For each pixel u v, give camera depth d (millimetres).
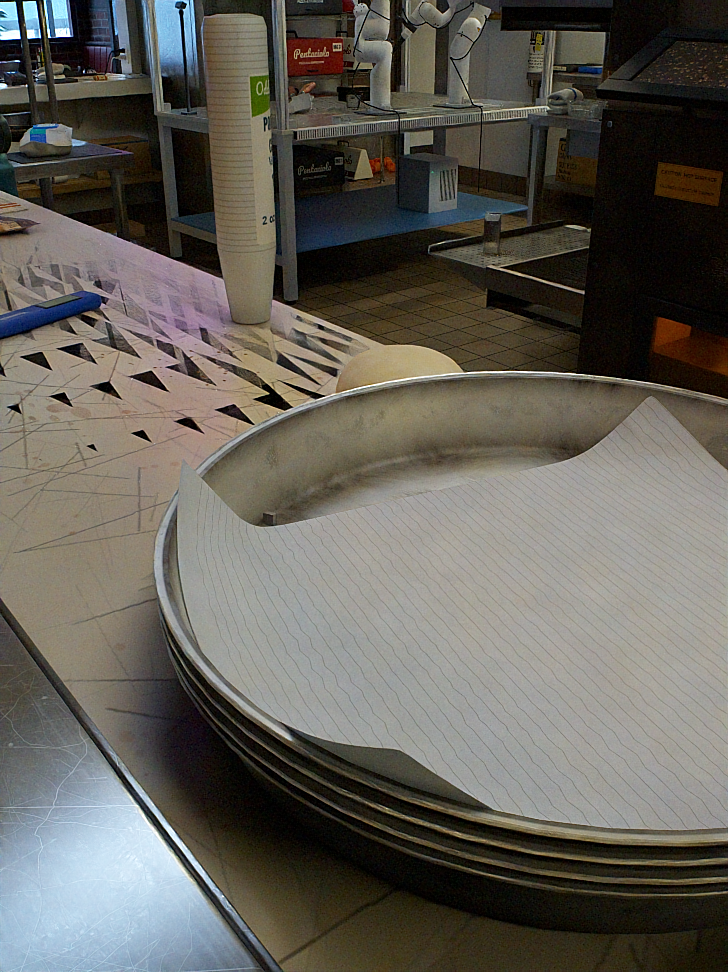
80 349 915
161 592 404
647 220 2030
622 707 405
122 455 699
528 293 2671
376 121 4238
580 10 2612
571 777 369
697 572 501
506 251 2976
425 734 391
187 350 909
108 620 512
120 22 5451
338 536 537
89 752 293
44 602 528
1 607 367
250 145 887
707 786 363
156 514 619
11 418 764
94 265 1211
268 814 389
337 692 415
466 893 331
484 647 444
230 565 491
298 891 354
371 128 4199
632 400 620
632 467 608
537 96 5706
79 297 1016
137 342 932
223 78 857
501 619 464
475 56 6713
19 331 957
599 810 353
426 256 5145
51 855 253
